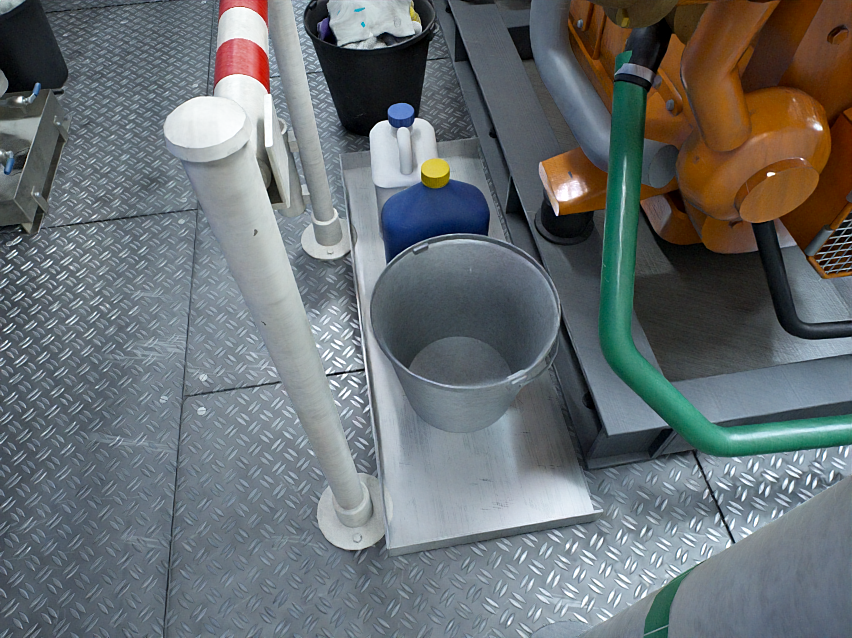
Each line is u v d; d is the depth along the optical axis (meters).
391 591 0.885
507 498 0.957
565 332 1.128
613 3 0.435
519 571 0.898
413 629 0.855
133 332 1.160
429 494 0.963
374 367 1.101
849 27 0.642
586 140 0.880
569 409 1.036
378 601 0.877
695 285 1.159
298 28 1.783
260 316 0.460
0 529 0.947
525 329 0.997
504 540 0.924
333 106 1.561
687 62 0.569
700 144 0.704
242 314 1.181
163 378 1.100
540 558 0.908
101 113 1.562
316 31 1.390
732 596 0.270
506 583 0.888
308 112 1.005
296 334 0.490
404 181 1.122
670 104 0.917
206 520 0.950
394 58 1.283
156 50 1.729
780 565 0.235
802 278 1.164
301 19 1.812
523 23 1.536
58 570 0.910
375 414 1.046
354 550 0.919
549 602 0.873
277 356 0.511
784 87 0.681
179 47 1.736
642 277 1.173
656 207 1.148
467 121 1.516
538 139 1.241
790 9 0.667
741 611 0.259
